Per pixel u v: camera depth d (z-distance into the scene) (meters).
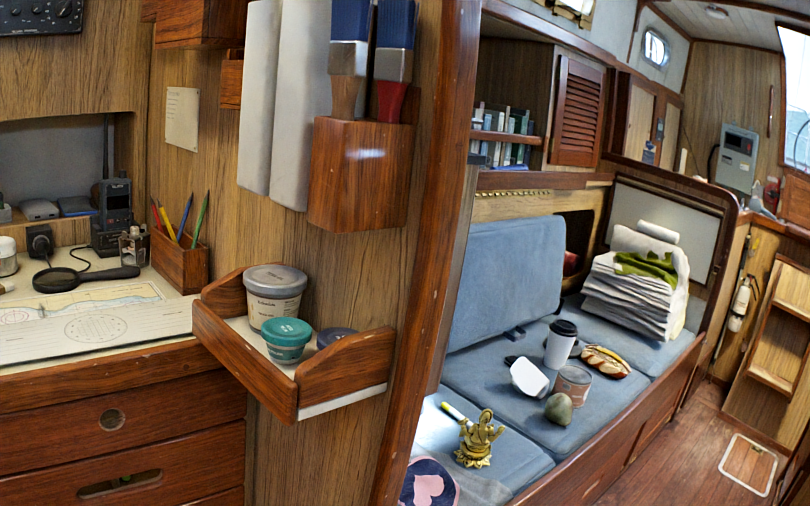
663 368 1.503
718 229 1.598
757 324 1.836
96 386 0.610
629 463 1.626
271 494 0.816
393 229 0.511
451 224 0.467
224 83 0.616
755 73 1.933
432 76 0.436
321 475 0.682
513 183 1.546
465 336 1.417
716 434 1.786
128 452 0.685
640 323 1.653
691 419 1.917
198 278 0.848
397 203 0.478
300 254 0.649
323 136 0.444
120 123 1.118
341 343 0.494
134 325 0.723
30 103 0.887
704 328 1.743
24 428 0.585
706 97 2.278
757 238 1.910
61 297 0.793
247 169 0.572
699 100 2.326
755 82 1.951
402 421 0.533
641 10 1.839
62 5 0.817
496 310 1.477
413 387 0.521
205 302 0.630
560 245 1.629
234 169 0.756
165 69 0.930
